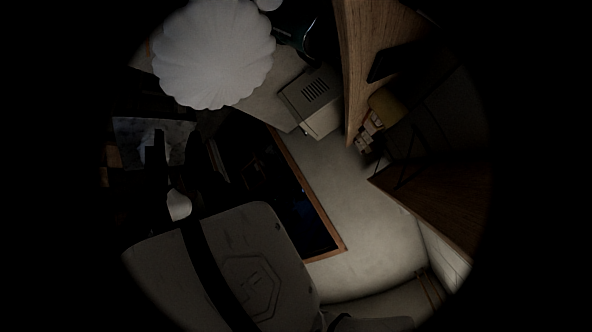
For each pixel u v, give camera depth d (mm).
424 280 611
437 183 221
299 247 3495
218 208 71
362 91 225
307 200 9043
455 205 125
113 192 809
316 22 266
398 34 93
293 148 1186
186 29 92
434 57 123
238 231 59
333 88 519
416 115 314
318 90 545
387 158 861
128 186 1052
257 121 2093
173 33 84
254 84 301
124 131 219
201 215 1879
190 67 149
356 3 51
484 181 86
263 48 214
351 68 143
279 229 83
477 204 80
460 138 172
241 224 62
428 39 103
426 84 197
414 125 356
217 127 1645
